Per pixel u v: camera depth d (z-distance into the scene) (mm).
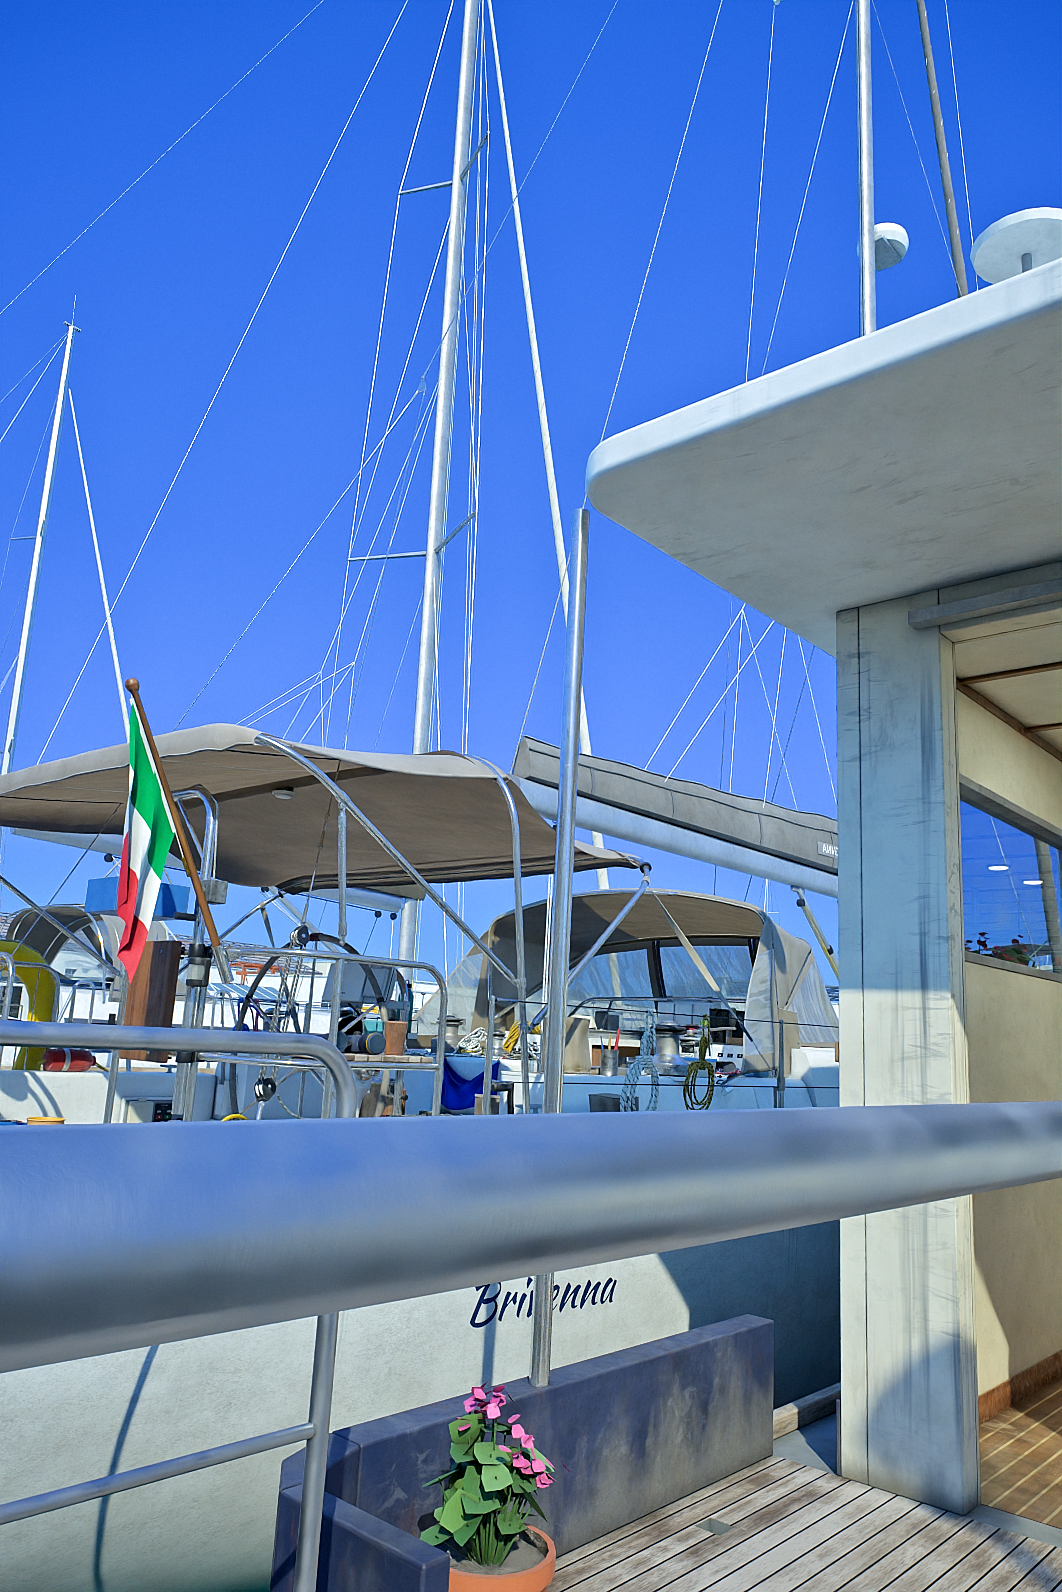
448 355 14142
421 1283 149
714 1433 2433
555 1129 176
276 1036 1237
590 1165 174
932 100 12536
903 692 2773
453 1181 152
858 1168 238
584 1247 172
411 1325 3165
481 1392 1724
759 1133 217
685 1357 2383
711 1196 196
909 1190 261
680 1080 4714
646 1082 4581
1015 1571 2070
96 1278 112
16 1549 2529
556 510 15524
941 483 2261
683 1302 3924
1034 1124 330
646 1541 2115
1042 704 3557
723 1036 6197
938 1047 2539
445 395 14020
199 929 3355
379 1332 3095
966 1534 2221
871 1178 244
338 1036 3308
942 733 2686
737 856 7427
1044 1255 3404
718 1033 6199
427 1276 148
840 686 2895
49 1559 2597
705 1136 203
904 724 2754
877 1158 247
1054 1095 3633
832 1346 4548
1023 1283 3247
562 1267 175
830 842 8401
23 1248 107
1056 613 2583
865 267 10371
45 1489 2528
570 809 2305
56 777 3859
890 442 2121
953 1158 277
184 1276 120
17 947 4857
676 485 2330
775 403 2037
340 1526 1452
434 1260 148
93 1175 116
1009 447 2114
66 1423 2542
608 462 2294
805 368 2004
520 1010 3783
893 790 2739
